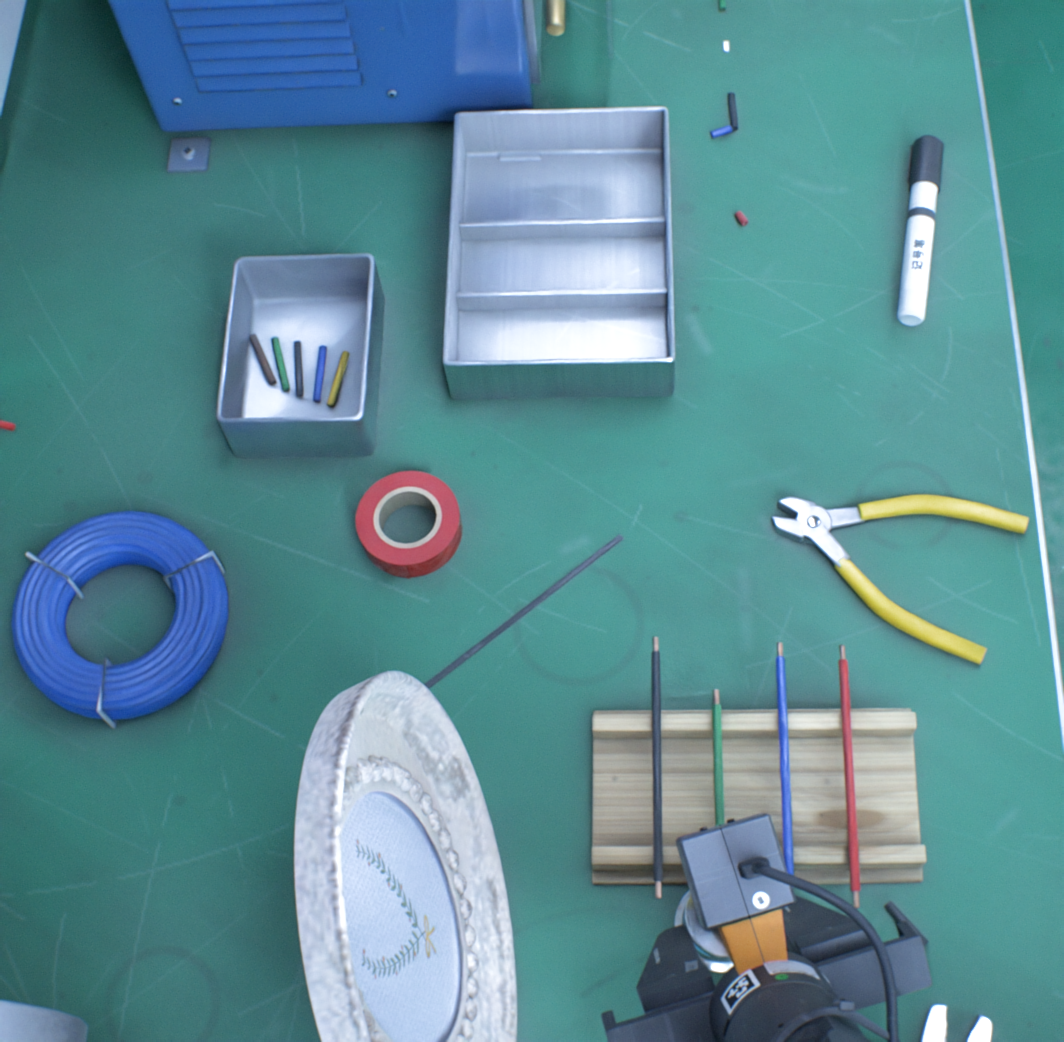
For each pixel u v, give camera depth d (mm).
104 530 990
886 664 950
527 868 914
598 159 1115
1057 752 920
